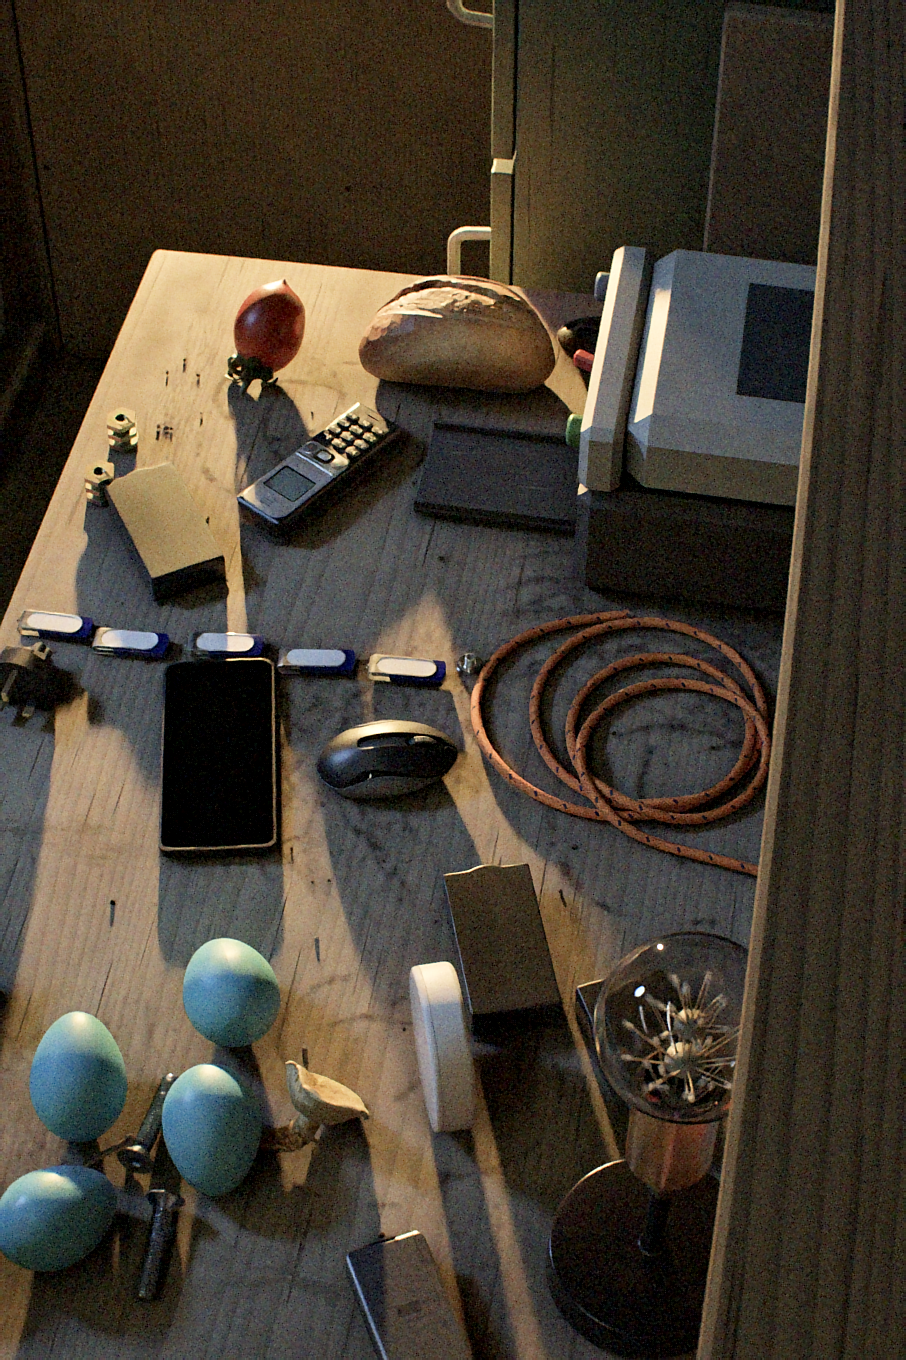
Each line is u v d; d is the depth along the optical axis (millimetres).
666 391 1525
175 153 2803
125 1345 1276
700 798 1508
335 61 2653
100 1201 1290
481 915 1437
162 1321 1286
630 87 1744
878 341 919
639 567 1603
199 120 2756
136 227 2908
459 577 1656
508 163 1846
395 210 2814
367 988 1433
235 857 1499
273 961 1447
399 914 1469
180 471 1730
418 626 1626
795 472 1506
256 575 1660
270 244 2892
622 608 1635
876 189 985
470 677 1596
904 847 756
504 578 1655
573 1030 1411
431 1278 1275
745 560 1578
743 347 1551
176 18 2641
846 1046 706
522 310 1750
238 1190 1342
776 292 1589
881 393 899
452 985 1315
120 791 1535
